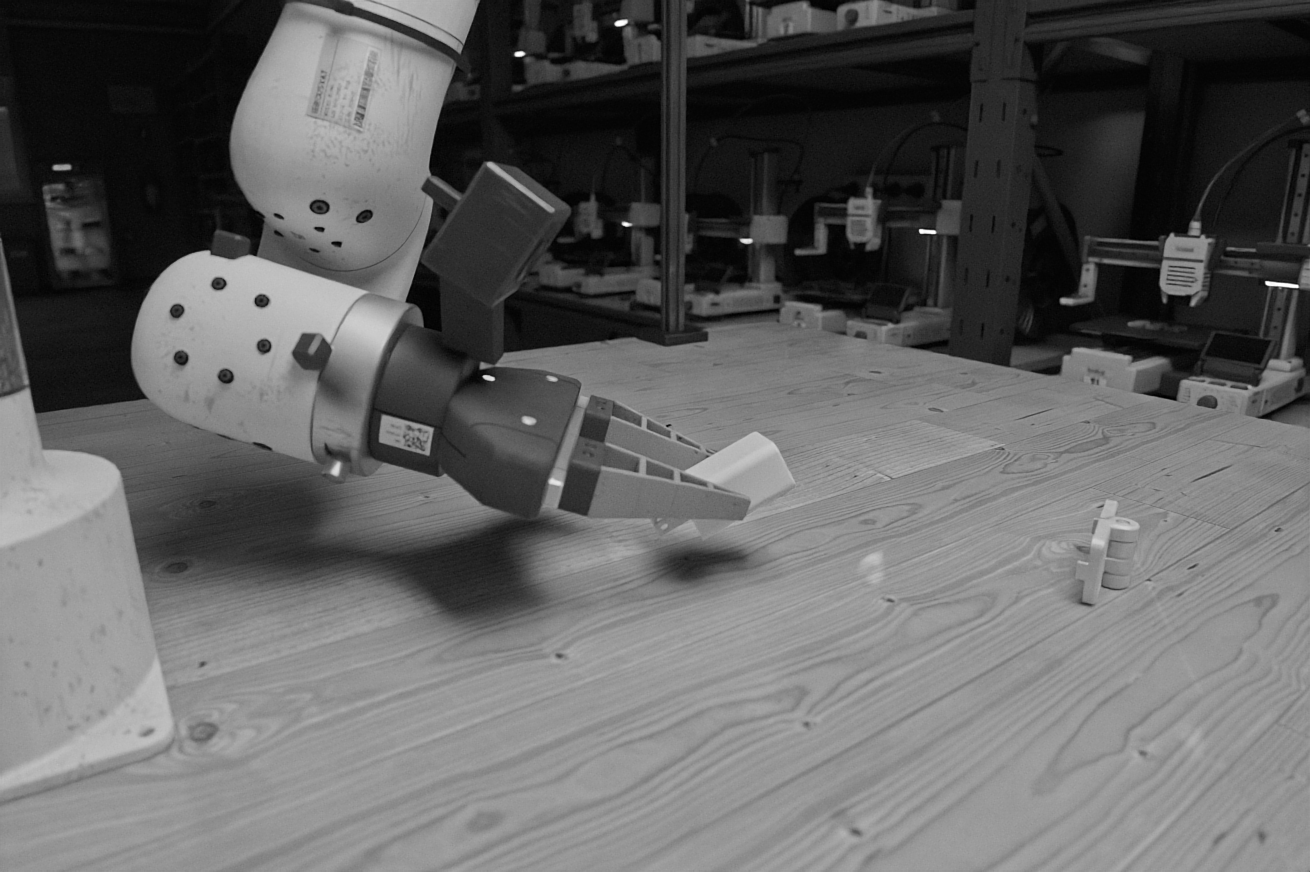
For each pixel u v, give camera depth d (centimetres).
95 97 801.4
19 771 23.6
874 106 196.2
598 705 28.4
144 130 834.0
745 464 35.7
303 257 39.9
